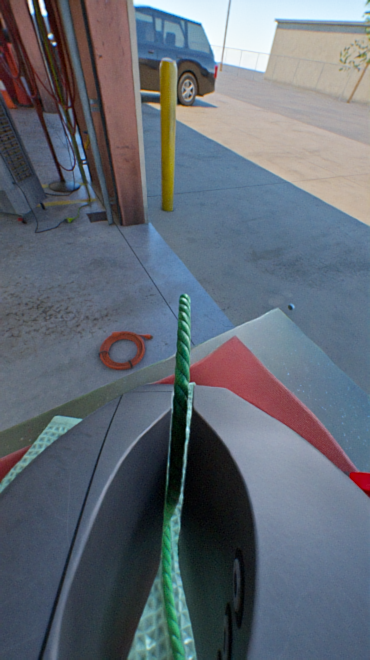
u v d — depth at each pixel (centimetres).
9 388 106.0
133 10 121.2
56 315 136.1
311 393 29.3
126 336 130.7
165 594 14.6
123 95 143.8
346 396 29.6
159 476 6.4
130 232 206.0
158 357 126.7
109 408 6.0
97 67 129.6
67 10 115.5
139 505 5.3
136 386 26.8
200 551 6.1
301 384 29.9
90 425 5.0
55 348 122.1
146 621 14.1
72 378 112.8
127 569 5.2
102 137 168.6
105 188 185.4
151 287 162.7
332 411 28.0
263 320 36.6
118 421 5.3
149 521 6.2
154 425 5.4
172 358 29.9
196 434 6.2
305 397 28.8
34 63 388.5
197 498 6.2
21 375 110.5
